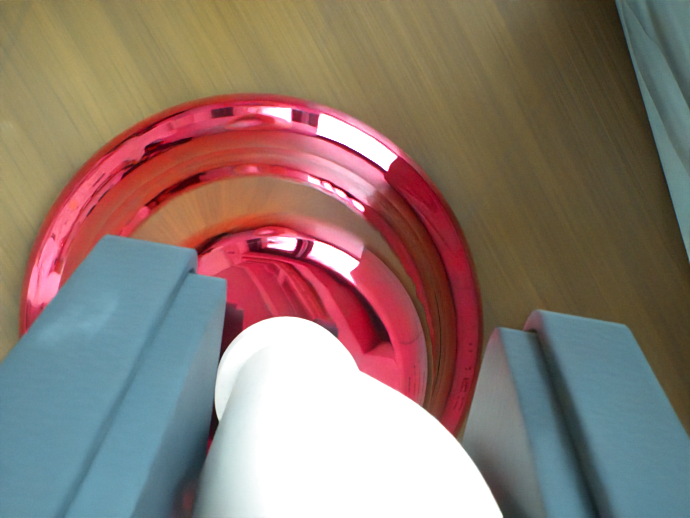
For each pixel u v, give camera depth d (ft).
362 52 0.477
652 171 0.499
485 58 0.483
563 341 0.183
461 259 0.479
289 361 0.222
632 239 0.504
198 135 0.454
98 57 0.468
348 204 0.388
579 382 0.168
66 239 0.458
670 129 0.459
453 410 0.489
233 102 0.460
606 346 0.184
